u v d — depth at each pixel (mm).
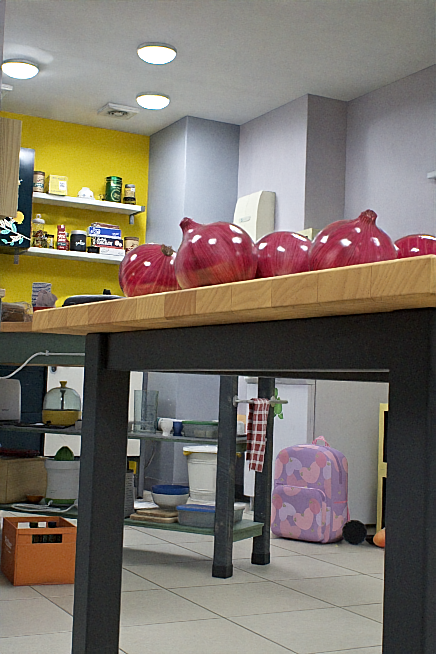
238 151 5985
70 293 6036
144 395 5539
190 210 5810
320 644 2469
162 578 3246
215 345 817
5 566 3189
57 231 5876
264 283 665
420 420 588
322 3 4078
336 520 4115
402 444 600
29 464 3951
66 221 6041
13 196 3033
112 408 1008
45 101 5644
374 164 5168
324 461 4133
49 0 4152
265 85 5200
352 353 660
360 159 5287
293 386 4611
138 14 4272
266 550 3571
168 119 5928
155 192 6186
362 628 2654
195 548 3880
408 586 588
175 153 5943
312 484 4164
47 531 3081
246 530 3433
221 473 3312
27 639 2415
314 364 696
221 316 729
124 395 1016
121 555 1008
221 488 3308
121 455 1012
